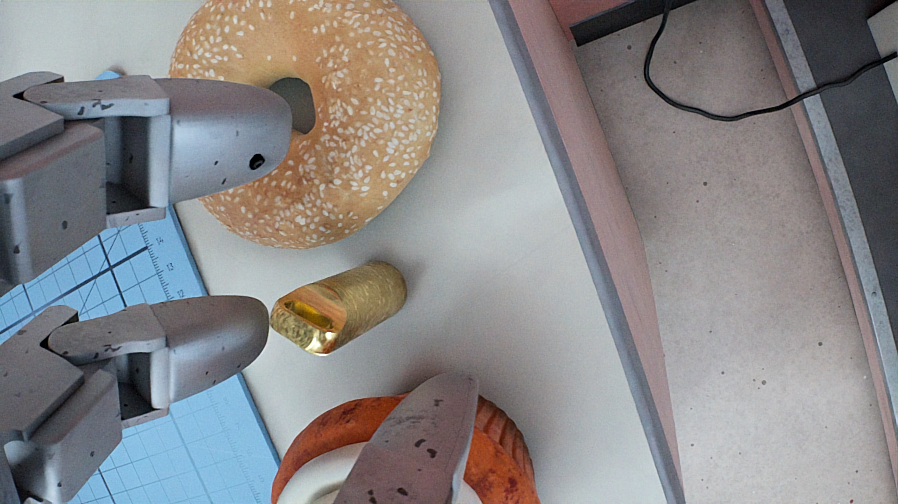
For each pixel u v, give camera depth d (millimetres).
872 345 870
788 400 971
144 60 214
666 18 866
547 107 202
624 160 996
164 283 219
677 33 948
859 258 817
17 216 88
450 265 193
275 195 177
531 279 187
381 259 199
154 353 144
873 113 789
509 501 144
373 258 200
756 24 914
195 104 121
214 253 215
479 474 146
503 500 144
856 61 786
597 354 185
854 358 935
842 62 792
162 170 121
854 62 787
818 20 793
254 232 184
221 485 224
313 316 156
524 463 176
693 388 1011
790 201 935
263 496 219
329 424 156
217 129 124
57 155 94
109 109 109
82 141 99
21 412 114
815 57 801
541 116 183
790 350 962
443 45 185
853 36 783
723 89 941
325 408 211
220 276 216
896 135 784
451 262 193
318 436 155
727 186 958
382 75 165
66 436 117
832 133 807
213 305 159
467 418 106
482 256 190
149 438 230
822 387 954
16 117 95
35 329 134
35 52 228
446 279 194
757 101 929
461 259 192
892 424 865
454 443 100
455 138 188
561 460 192
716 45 935
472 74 184
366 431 150
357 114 166
